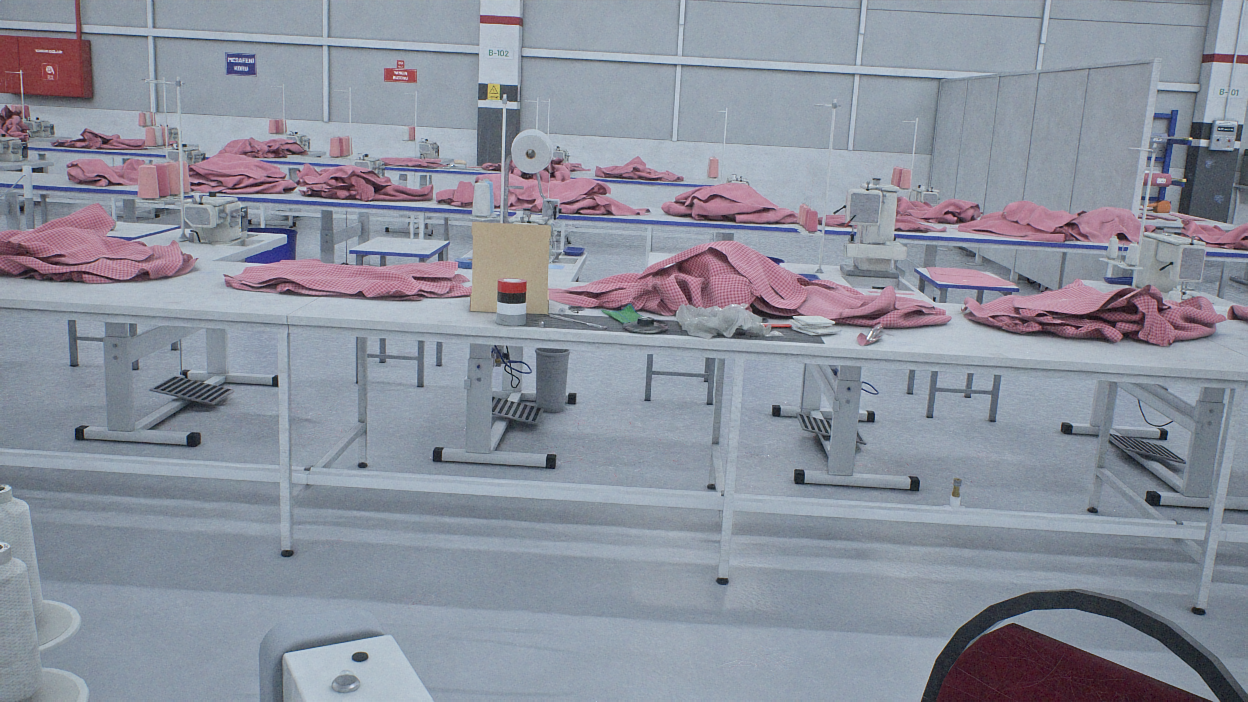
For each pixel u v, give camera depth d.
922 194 8.747
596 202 7.358
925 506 3.739
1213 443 4.492
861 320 3.723
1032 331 3.820
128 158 11.987
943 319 3.825
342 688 0.889
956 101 13.225
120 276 3.822
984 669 1.417
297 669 0.920
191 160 9.009
